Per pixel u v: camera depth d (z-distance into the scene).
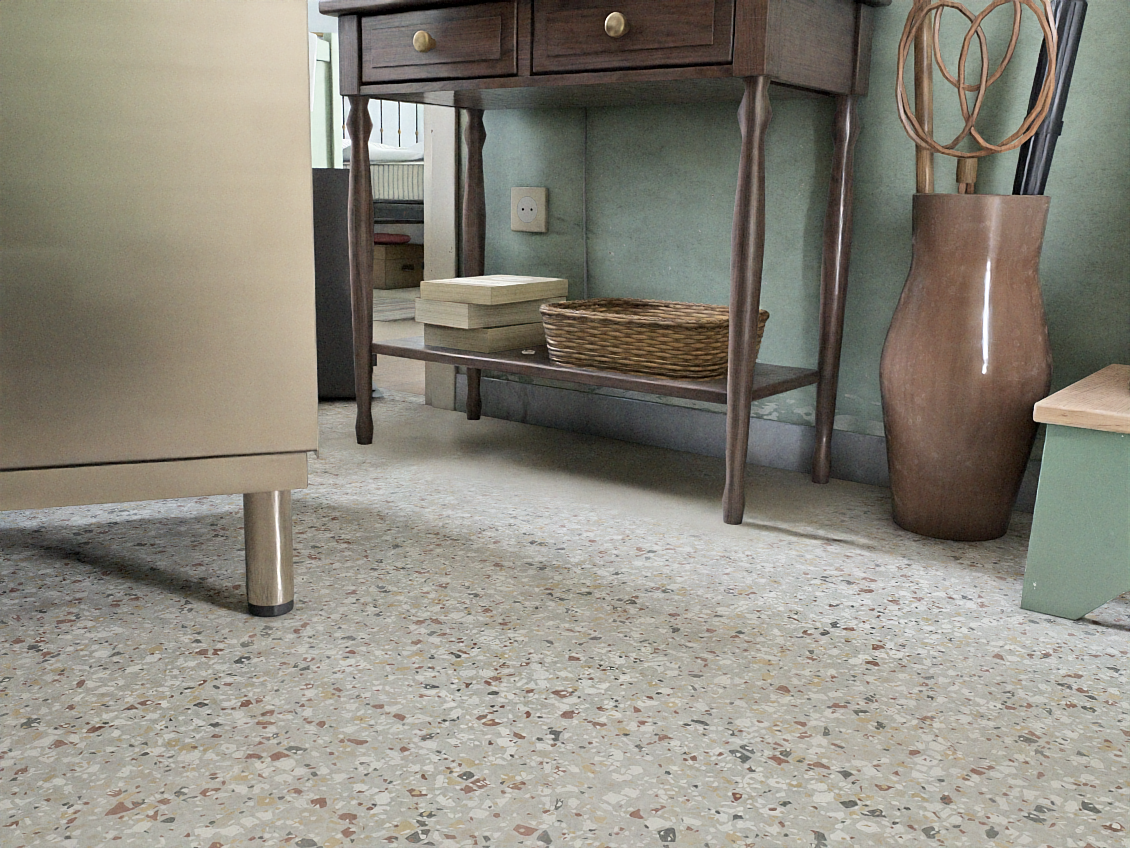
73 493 1.068
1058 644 1.156
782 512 1.618
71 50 0.999
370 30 1.812
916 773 0.888
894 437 1.521
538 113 2.078
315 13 5.700
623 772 0.880
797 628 1.183
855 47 1.632
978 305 1.419
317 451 1.153
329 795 0.837
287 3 1.057
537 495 1.680
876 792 0.859
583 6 1.560
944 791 0.862
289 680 1.031
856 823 0.815
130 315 1.061
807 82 1.525
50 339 1.040
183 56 1.033
